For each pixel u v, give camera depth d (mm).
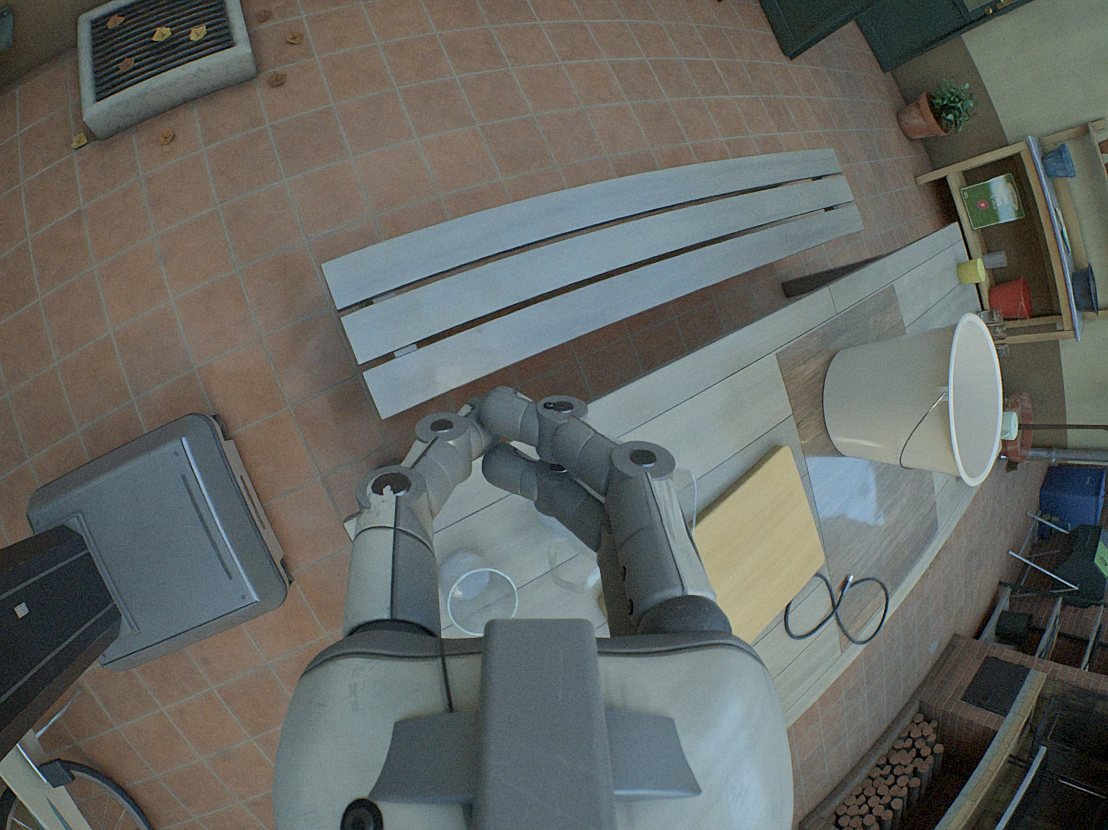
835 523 804
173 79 862
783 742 65
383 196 1214
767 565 707
